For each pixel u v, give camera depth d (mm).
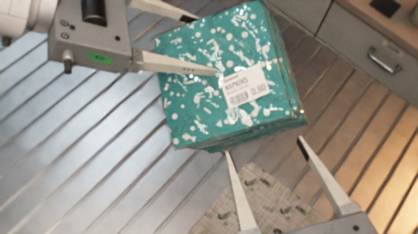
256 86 507
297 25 1408
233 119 517
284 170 1034
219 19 550
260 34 526
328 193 460
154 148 1024
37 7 413
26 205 922
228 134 525
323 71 1201
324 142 1099
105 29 444
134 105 1077
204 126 529
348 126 1118
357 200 1016
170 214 950
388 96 1185
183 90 546
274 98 504
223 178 1006
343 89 1178
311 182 1026
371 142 1102
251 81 511
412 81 1220
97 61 438
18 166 963
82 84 1104
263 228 955
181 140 542
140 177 996
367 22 1180
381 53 1235
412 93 1248
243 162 1032
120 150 1011
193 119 535
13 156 974
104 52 430
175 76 554
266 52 519
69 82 1089
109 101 1074
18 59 1111
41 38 1148
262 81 506
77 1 447
